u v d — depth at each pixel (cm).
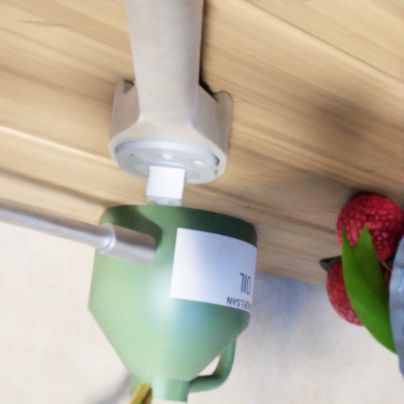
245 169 36.7
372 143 31.2
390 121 28.6
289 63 24.6
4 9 23.1
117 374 57.5
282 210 43.8
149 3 16.6
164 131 25.2
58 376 54.5
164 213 45.5
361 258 35.4
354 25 21.7
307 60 24.3
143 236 41.8
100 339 56.9
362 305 33.6
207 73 26.1
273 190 39.8
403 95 26.3
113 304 45.3
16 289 53.2
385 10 20.7
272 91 27.0
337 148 32.3
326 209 42.5
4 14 23.4
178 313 44.4
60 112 31.6
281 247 54.5
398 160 32.9
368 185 37.1
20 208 36.4
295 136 31.4
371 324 33.7
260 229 49.4
